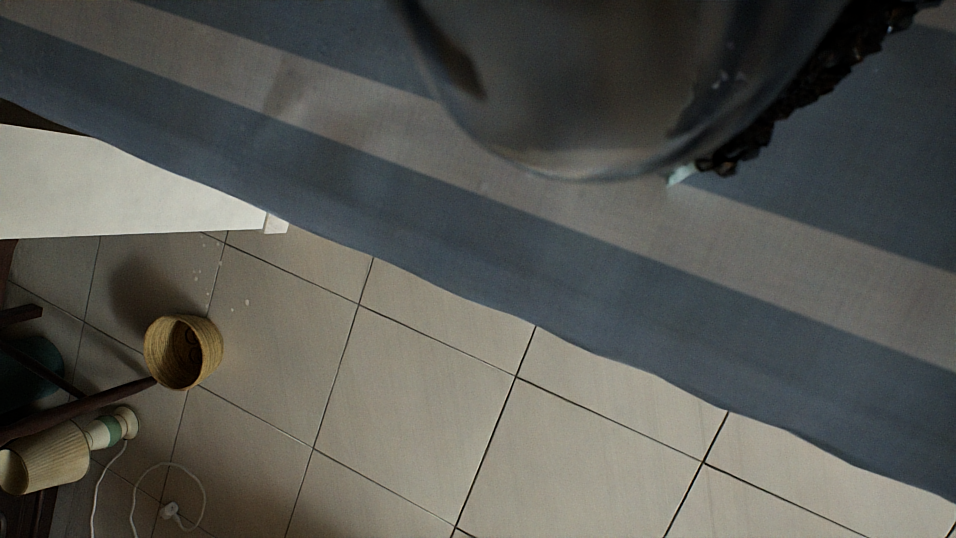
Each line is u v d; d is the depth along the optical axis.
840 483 0.889
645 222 0.095
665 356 0.098
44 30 0.134
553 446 1.037
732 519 0.949
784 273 0.090
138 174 0.766
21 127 0.598
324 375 1.183
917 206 0.083
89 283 1.374
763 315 0.091
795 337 0.090
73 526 1.502
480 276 0.107
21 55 0.138
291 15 0.113
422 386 1.110
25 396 1.345
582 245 0.099
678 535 0.982
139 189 0.777
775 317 0.091
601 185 0.097
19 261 1.445
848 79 0.084
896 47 0.081
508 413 1.058
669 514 0.983
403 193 0.109
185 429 1.328
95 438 1.272
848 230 0.086
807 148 0.086
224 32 0.118
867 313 0.086
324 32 0.111
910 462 0.088
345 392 1.170
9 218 0.624
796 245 0.089
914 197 0.083
